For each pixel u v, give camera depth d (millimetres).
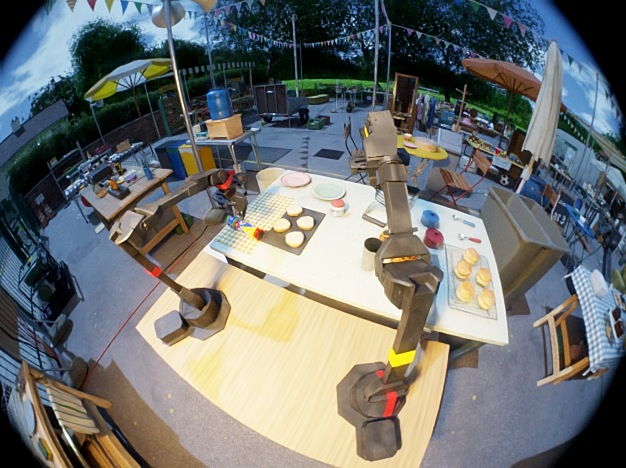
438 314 509
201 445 674
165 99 5060
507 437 377
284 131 4538
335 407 431
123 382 864
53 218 2854
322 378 497
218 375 502
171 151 2639
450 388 821
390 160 318
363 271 652
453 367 915
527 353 760
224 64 4934
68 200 3486
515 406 520
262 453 680
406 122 3061
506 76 1941
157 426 702
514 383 652
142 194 1384
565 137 3729
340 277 641
